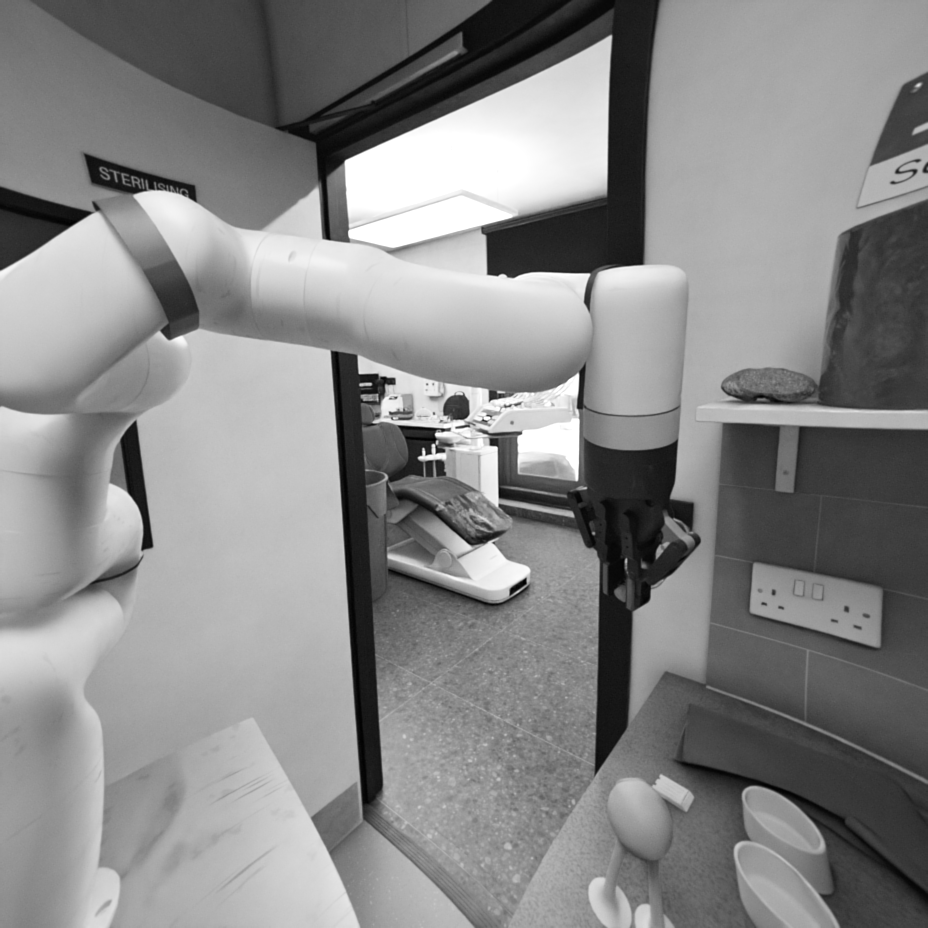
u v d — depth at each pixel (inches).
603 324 14.36
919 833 24.52
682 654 34.62
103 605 20.46
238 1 51.51
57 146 36.56
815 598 28.42
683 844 23.08
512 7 35.32
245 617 49.81
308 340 15.56
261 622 51.16
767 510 29.75
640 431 14.98
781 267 27.78
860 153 25.61
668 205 31.03
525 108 98.74
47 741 17.58
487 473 150.06
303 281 14.39
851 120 25.75
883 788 26.16
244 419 47.93
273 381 49.78
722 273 29.69
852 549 27.41
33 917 18.71
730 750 27.15
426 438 191.81
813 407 22.02
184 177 42.11
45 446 15.94
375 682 67.21
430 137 110.29
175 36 47.44
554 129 108.02
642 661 36.62
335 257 14.51
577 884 21.42
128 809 24.77
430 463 190.66
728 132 28.52
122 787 25.96
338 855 60.54
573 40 35.81
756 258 28.47
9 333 12.58
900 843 24.09
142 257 11.87
